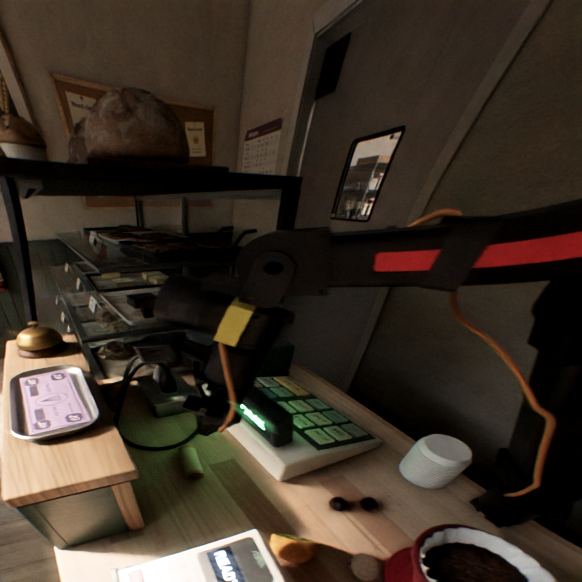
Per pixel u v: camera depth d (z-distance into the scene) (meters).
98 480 0.311
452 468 0.433
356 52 1.419
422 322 1.453
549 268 0.202
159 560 0.327
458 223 0.196
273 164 1.886
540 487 0.345
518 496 0.365
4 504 1.418
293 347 0.669
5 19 1.551
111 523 0.382
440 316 1.364
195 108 1.904
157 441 0.565
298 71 1.595
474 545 0.326
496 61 1.034
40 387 0.435
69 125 1.766
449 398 1.464
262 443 0.488
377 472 0.508
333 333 2.104
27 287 0.531
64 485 0.301
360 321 1.866
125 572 0.327
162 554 0.388
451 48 1.172
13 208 0.440
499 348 0.268
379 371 1.800
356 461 0.529
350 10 1.366
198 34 1.760
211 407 0.321
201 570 0.306
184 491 0.474
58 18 1.591
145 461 0.524
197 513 0.442
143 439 0.568
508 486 0.373
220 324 0.294
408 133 1.296
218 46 1.808
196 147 2.028
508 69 1.025
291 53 1.612
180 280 0.289
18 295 2.347
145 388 0.632
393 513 0.440
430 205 1.236
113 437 0.360
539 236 0.192
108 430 0.369
